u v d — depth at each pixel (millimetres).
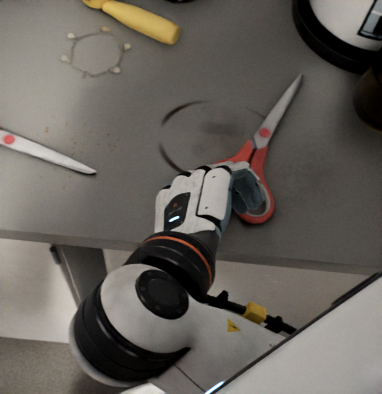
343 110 705
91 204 636
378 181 671
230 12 751
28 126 667
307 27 721
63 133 667
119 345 371
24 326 1212
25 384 1411
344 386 108
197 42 729
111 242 627
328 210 653
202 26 739
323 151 682
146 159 661
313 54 734
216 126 684
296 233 639
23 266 818
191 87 703
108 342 372
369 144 690
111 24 730
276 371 115
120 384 394
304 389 109
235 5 756
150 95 694
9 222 621
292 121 694
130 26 721
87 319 383
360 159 681
